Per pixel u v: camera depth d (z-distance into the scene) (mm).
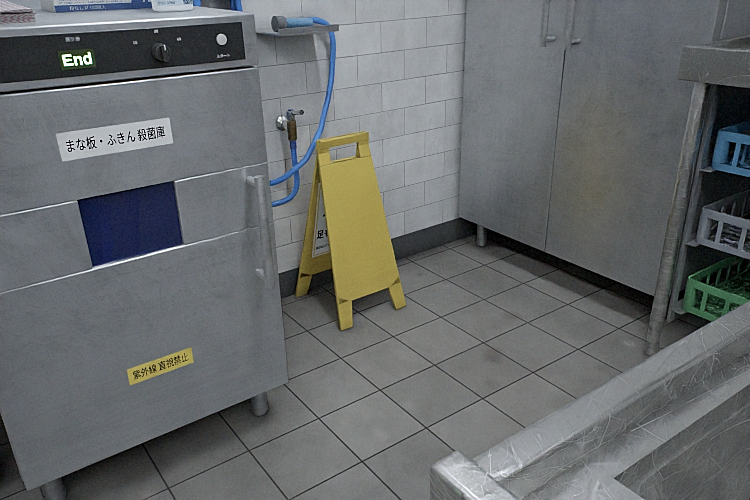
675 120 1786
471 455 1564
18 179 1128
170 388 1442
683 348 403
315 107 2135
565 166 2128
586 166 2061
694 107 1625
